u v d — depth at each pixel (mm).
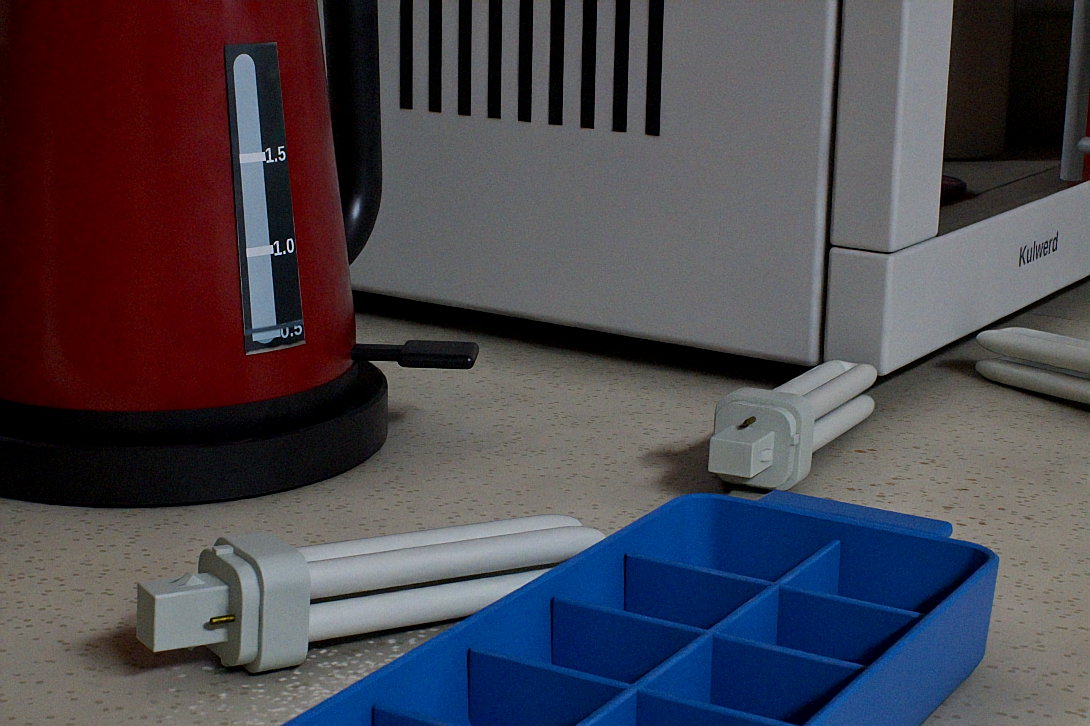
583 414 850
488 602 617
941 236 887
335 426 752
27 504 722
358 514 718
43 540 686
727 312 890
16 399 731
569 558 633
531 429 827
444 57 947
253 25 721
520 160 935
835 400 794
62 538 688
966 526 718
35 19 704
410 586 617
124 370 718
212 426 730
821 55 841
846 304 857
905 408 869
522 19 918
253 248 728
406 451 794
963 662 568
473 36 936
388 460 782
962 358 956
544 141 925
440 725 478
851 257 852
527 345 965
